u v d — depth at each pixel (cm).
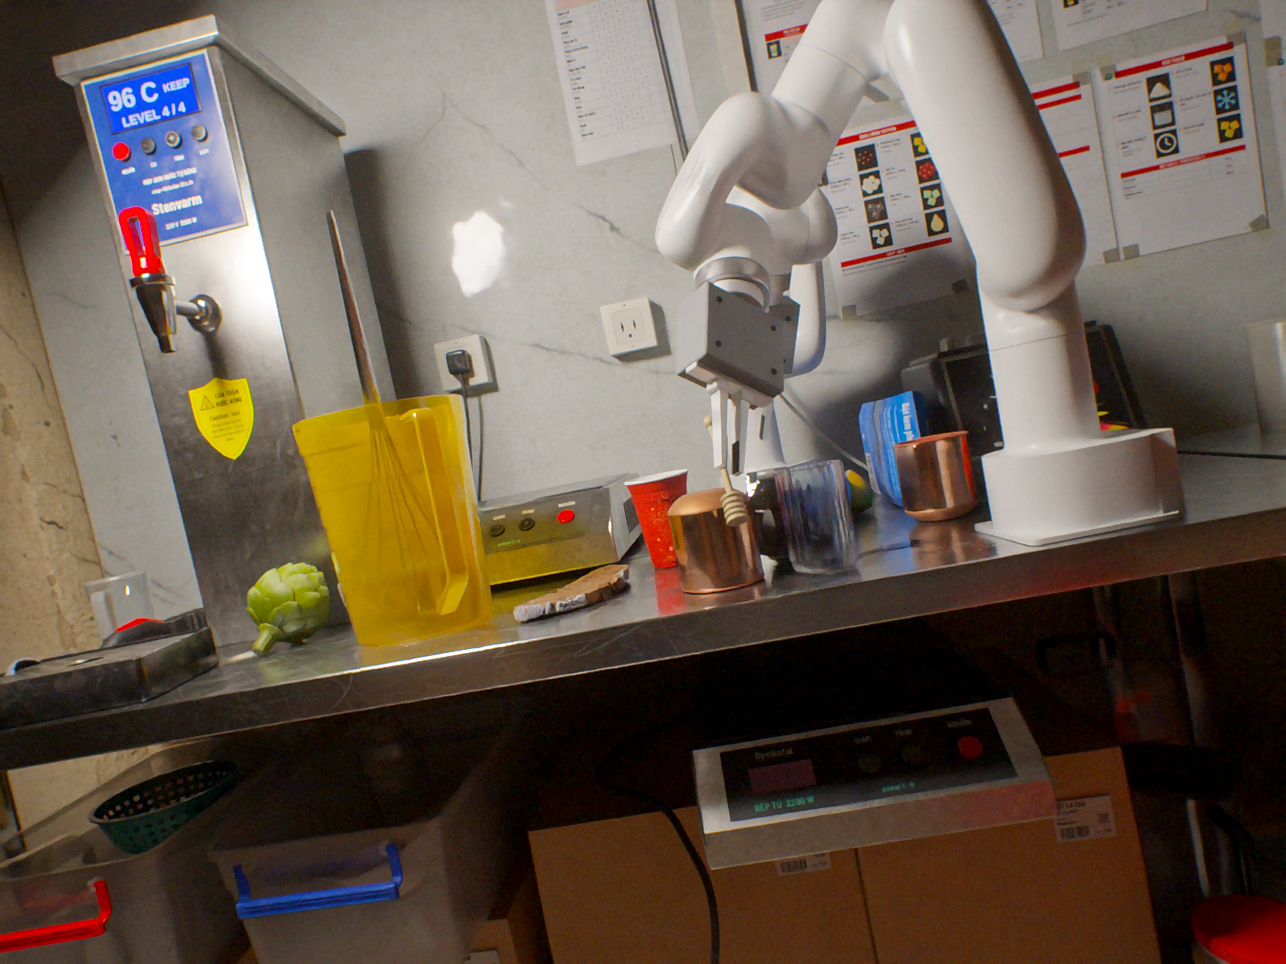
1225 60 129.6
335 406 113.7
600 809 96.1
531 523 107.7
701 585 79.5
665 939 93.6
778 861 91.6
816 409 141.4
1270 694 138.5
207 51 101.3
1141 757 101.3
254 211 102.6
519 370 146.0
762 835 78.2
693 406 143.4
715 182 77.2
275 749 121.9
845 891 91.3
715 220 79.1
